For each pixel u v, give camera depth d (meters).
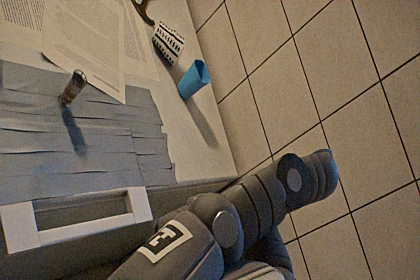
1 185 0.550
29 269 1.016
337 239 1.063
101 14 0.878
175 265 0.122
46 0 0.746
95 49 0.825
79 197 0.677
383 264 0.991
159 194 0.943
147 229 1.321
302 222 1.125
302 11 1.067
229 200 0.149
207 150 1.100
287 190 0.165
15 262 0.880
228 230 0.141
